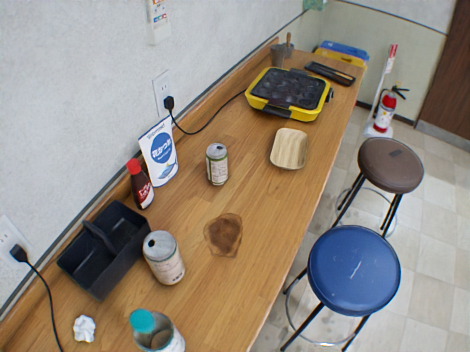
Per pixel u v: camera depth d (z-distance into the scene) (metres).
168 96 0.793
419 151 2.235
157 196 0.752
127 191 0.751
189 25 0.765
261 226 0.694
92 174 0.647
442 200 1.879
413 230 1.718
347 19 2.130
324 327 1.346
